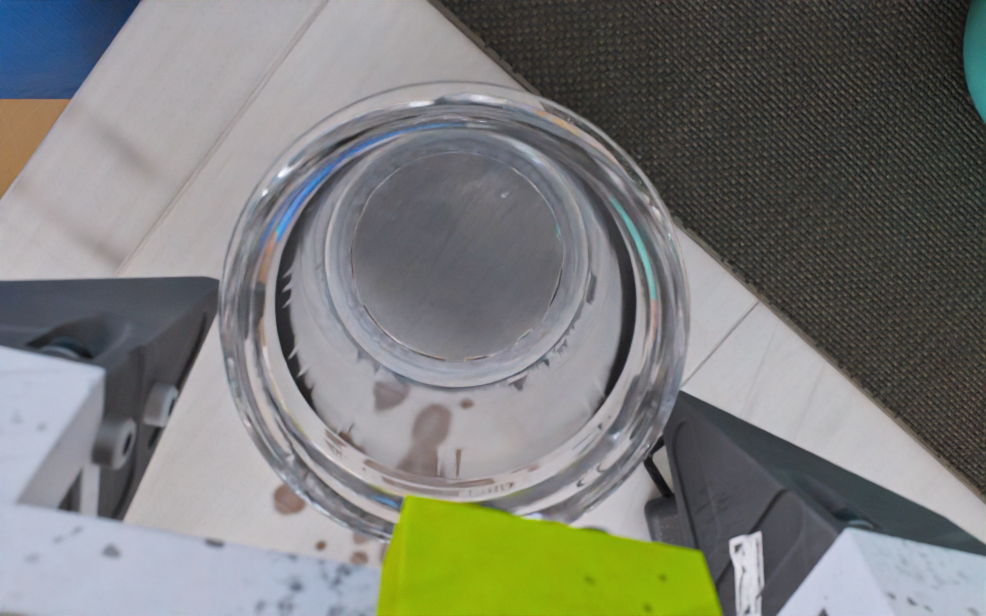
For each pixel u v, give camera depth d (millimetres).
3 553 61
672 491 242
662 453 239
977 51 199
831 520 106
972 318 231
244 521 237
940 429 239
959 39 214
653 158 216
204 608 63
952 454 241
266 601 65
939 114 218
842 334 231
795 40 212
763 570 116
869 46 213
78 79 355
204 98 210
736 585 122
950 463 241
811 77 214
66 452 77
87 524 66
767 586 113
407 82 211
